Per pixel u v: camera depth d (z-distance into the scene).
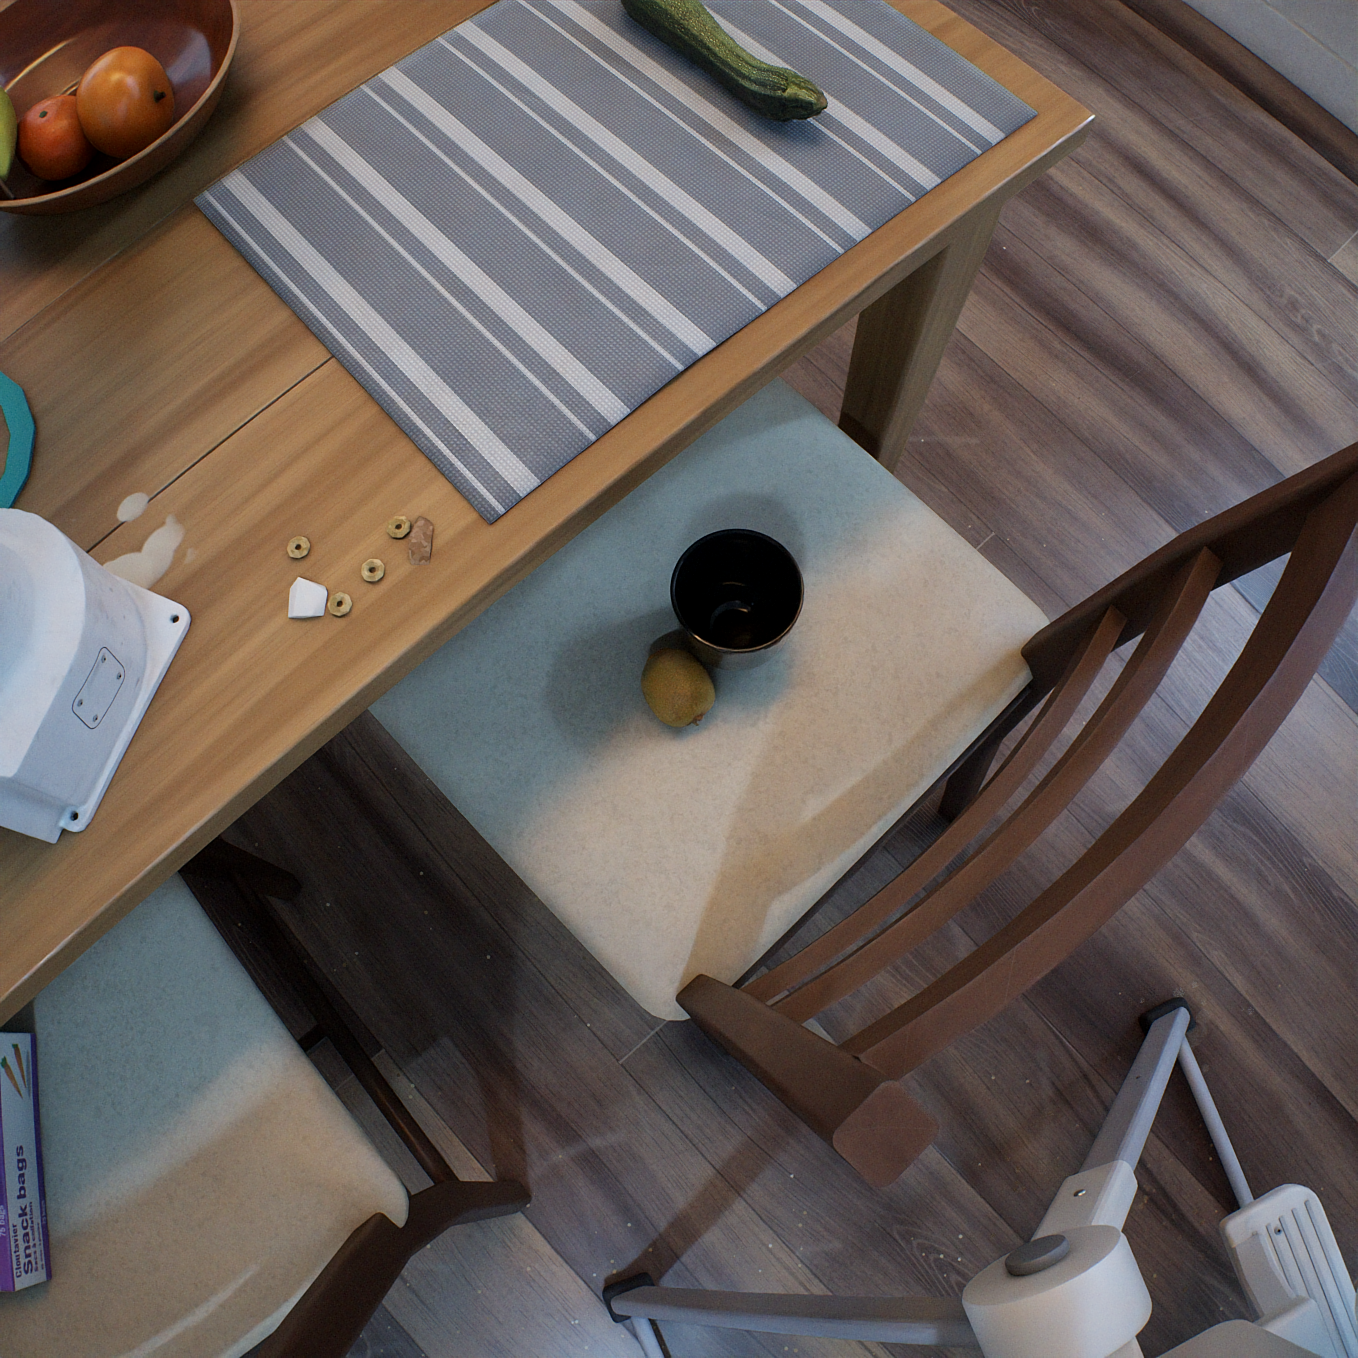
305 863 1.280
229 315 0.628
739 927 0.796
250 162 0.660
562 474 0.592
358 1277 0.620
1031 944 0.375
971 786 1.152
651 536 0.878
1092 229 1.540
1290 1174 1.155
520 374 0.608
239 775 0.546
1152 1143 1.173
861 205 0.641
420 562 0.578
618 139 0.660
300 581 0.565
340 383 0.612
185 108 0.660
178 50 0.676
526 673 0.847
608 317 0.618
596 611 0.860
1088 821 1.286
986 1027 1.218
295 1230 0.729
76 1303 0.706
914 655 0.849
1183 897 1.257
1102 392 1.457
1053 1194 1.160
